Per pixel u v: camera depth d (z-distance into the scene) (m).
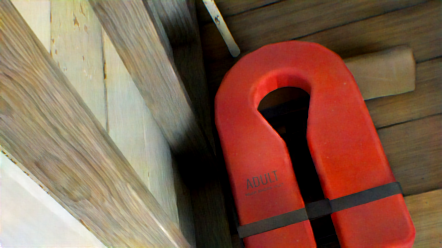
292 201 1.032
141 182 0.683
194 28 1.609
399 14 1.549
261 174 1.073
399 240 0.950
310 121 1.094
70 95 0.507
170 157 1.315
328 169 1.038
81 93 0.801
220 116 1.155
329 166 1.040
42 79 0.458
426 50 1.481
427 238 1.283
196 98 1.574
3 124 0.504
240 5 1.722
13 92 0.468
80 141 0.542
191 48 1.653
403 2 1.562
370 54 1.407
